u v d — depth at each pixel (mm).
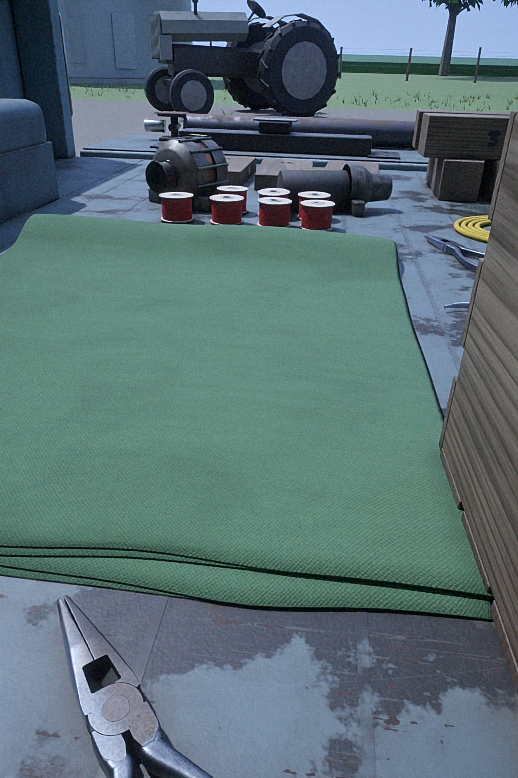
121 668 268
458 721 265
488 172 1373
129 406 496
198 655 292
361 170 1177
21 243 890
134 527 362
